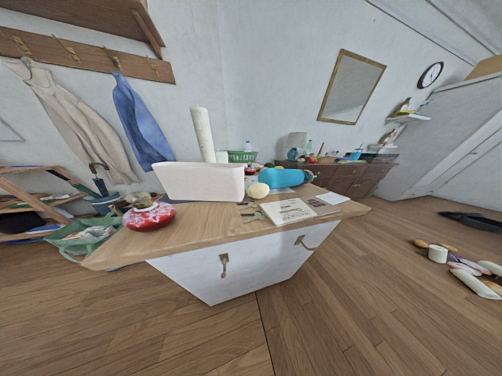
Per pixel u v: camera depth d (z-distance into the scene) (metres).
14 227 0.799
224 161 0.440
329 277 0.689
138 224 0.146
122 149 0.794
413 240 0.959
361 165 1.105
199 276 0.287
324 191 0.361
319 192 0.352
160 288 0.610
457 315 0.544
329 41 0.814
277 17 0.685
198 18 0.615
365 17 0.789
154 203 0.171
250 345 0.443
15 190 0.631
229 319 0.508
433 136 1.345
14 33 0.503
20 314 0.503
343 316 0.529
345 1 0.720
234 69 0.770
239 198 0.263
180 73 0.716
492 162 1.564
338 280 0.675
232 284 0.415
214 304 0.542
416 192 1.741
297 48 0.791
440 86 1.307
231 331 0.475
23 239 0.872
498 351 0.448
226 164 0.265
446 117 1.254
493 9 0.913
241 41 0.704
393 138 1.575
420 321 0.521
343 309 0.552
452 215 1.430
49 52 0.551
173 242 0.154
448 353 0.440
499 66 1.020
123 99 0.670
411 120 1.367
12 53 0.529
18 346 0.425
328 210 0.234
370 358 0.424
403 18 0.841
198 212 0.225
